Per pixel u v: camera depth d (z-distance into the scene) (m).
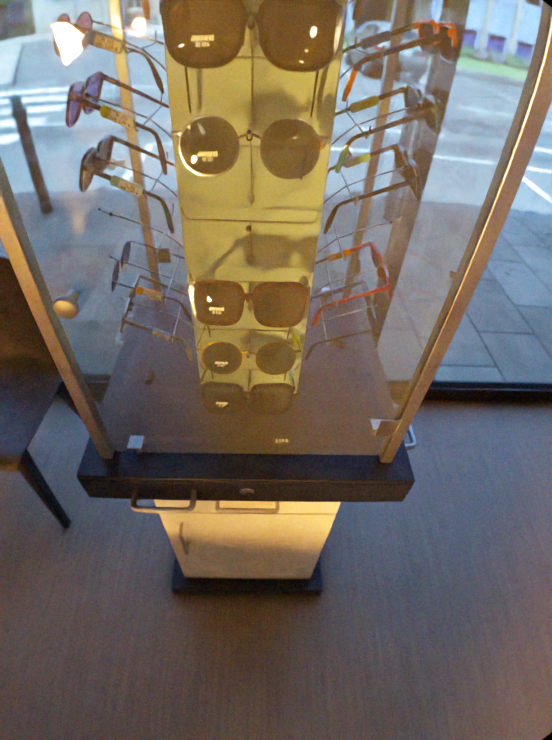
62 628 1.171
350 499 0.698
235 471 0.656
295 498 0.693
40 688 1.039
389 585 1.316
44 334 0.462
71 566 1.314
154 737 0.981
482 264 0.398
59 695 1.033
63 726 0.972
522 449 1.731
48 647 1.126
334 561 1.372
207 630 1.201
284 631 1.208
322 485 0.660
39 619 1.182
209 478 0.645
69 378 0.518
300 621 1.230
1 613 1.181
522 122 0.299
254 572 1.226
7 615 1.179
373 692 1.086
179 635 1.185
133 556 1.355
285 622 1.227
